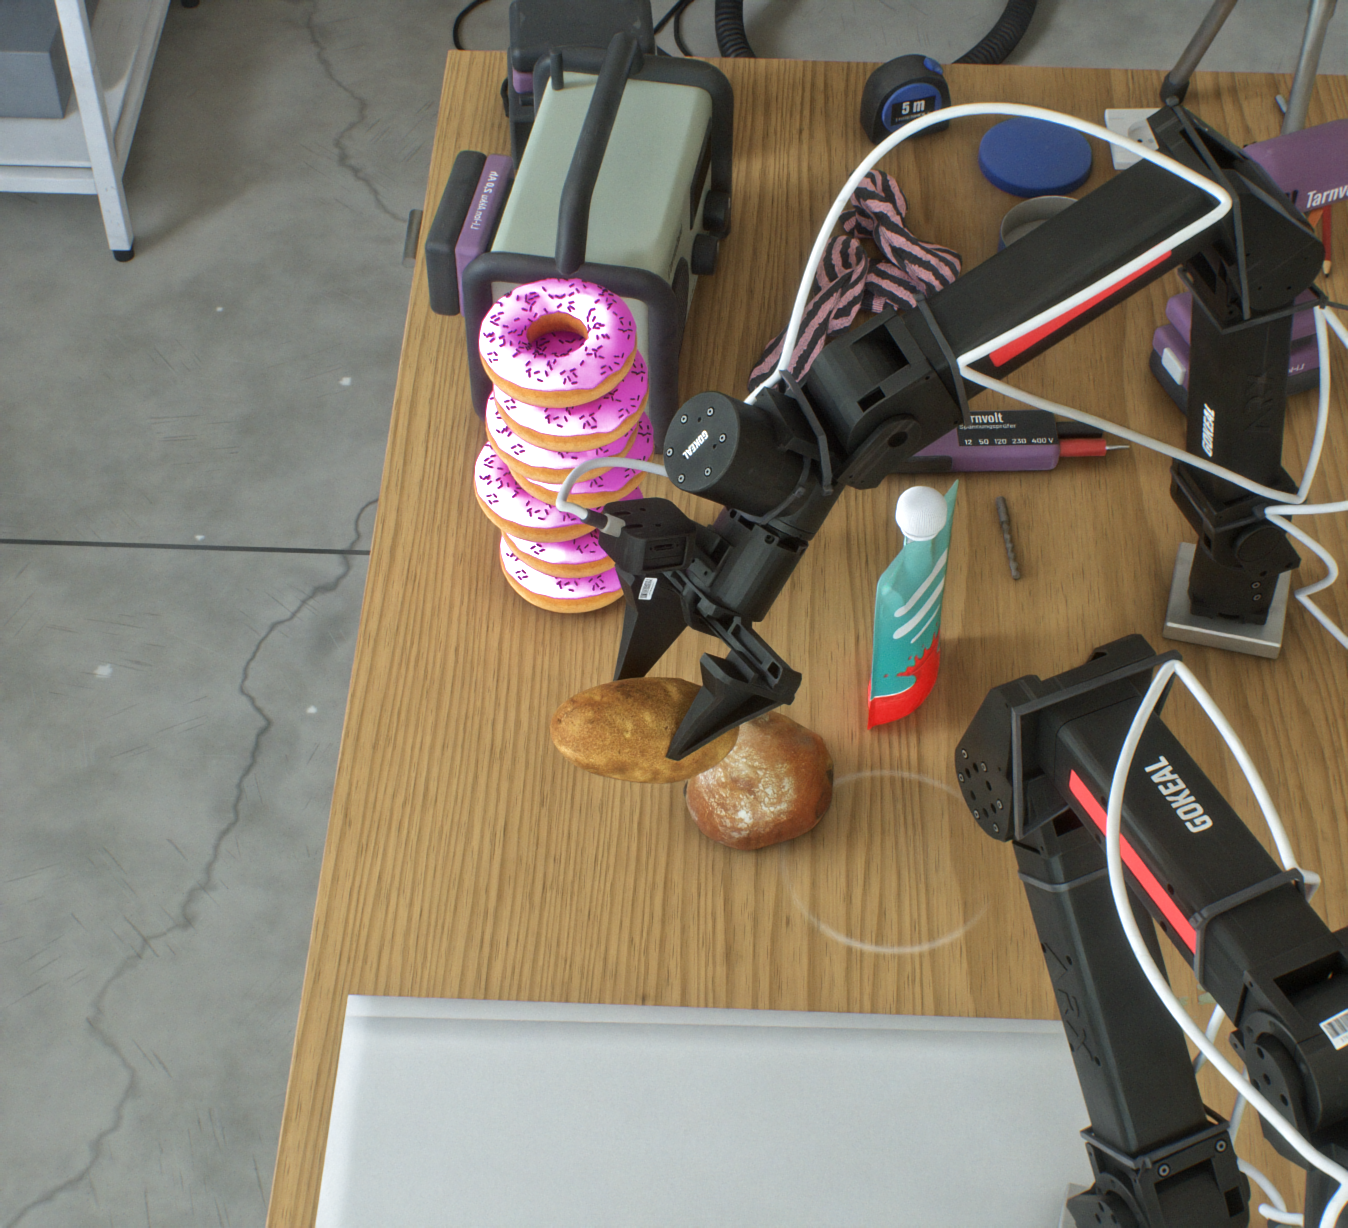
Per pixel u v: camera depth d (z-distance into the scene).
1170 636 1.871
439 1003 1.680
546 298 1.742
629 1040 1.662
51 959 2.594
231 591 2.902
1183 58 2.217
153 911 2.630
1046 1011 1.678
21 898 2.640
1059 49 3.521
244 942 2.607
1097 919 1.397
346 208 3.312
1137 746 1.304
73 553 2.938
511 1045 1.660
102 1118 2.480
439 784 1.793
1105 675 1.322
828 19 3.562
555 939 1.712
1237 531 1.768
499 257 1.871
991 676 1.854
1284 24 3.557
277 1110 2.486
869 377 1.541
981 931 1.717
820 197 2.183
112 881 2.653
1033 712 1.326
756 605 1.600
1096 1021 1.406
